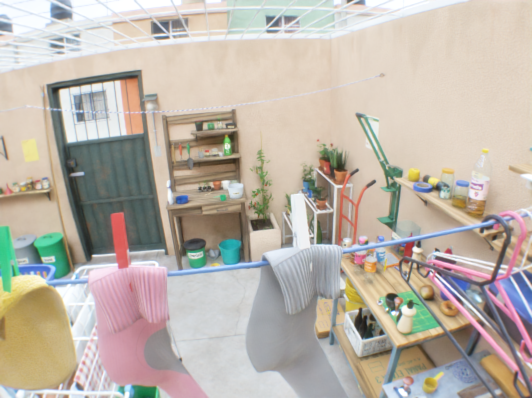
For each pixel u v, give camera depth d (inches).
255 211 131.89
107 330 11.76
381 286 66.58
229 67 122.32
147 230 145.51
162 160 130.75
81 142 125.43
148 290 10.80
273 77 126.68
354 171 111.59
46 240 122.07
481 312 14.52
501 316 41.08
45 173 122.61
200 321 104.45
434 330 52.36
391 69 83.30
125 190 136.95
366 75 98.85
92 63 111.53
